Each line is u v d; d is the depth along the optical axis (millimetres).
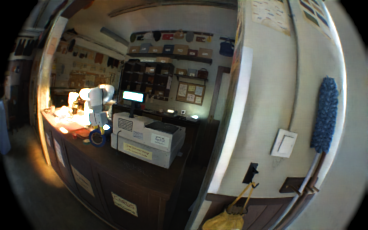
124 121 619
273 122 290
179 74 2204
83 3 473
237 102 299
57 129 568
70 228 346
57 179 776
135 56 2439
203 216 380
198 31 2191
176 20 1857
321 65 214
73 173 648
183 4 1255
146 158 619
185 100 2472
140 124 603
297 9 181
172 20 1867
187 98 2458
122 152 655
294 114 259
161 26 2141
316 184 275
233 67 394
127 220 590
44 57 541
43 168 705
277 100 279
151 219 509
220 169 336
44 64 591
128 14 1565
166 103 2562
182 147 948
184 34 2251
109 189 547
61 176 770
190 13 1569
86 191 646
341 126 215
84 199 690
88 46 3028
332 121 173
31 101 1112
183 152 863
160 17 1765
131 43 2477
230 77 449
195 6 1346
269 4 213
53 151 706
